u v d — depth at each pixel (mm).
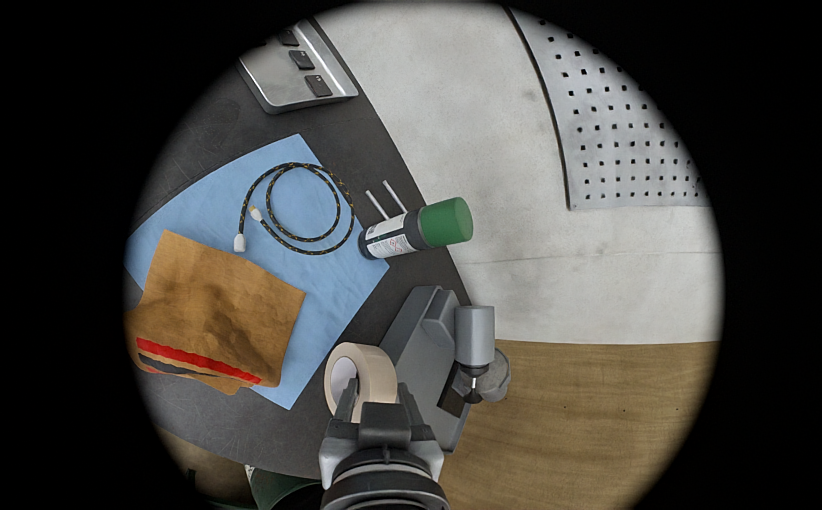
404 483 60
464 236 227
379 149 361
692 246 190
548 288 555
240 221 161
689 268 222
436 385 459
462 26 138
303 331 243
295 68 157
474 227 517
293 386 221
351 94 256
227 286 157
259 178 173
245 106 125
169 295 96
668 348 388
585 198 303
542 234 437
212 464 389
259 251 192
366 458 76
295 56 141
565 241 417
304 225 243
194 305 112
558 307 591
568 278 490
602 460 323
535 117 244
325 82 215
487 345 351
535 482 393
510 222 457
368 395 199
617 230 315
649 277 328
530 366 728
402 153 422
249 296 174
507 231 481
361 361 222
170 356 71
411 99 301
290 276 230
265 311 189
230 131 123
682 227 191
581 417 473
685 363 300
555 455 429
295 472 188
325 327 274
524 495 375
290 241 227
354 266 322
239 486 452
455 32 152
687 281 243
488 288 679
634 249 315
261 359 172
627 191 235
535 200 382
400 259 424
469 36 153
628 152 182
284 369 214
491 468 500
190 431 89
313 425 235
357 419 198
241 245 164
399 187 421
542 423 538
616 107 137
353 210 309
